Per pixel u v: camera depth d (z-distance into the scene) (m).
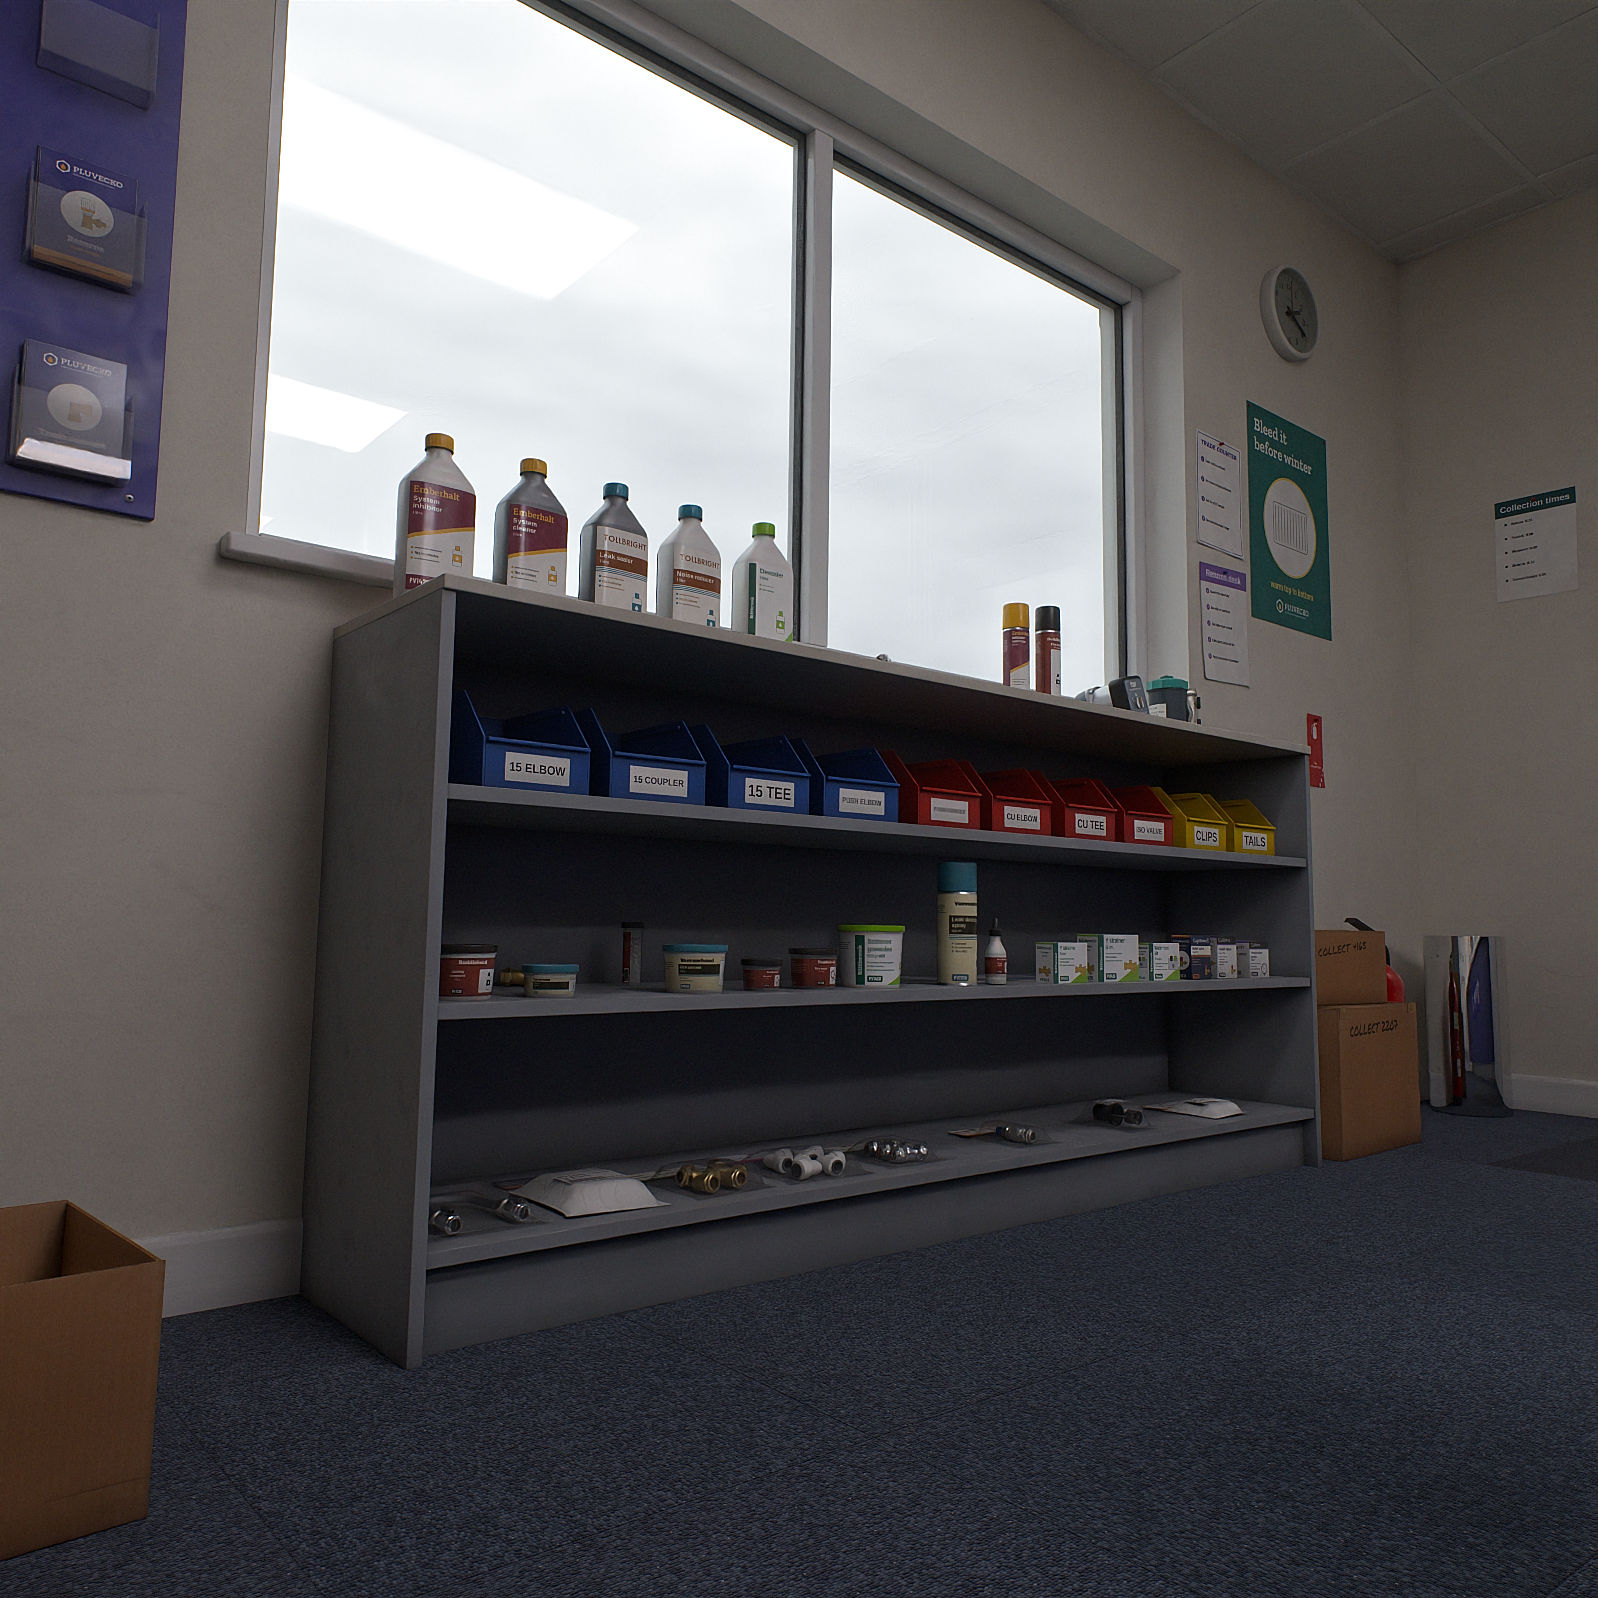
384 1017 1.454
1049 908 2.616
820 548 2.447
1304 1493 1.072
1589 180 3.507
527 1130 1.821
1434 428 3.815
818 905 2.209
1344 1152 2.626
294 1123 1.625
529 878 1.852
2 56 1.495
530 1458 1.117
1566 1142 2.925
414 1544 0.963
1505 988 3.360
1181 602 3.069
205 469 1.614
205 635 1.599
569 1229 1.470
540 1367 1.345
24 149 1.502
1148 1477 1.097
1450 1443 1.183
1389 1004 2.851
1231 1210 2.149
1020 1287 1.668
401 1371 1.328
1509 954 3.535
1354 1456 1.150
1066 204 2.861
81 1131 1.472
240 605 1.629
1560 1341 1.487
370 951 1.505
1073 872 2.676
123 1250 1.093
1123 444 3.180
